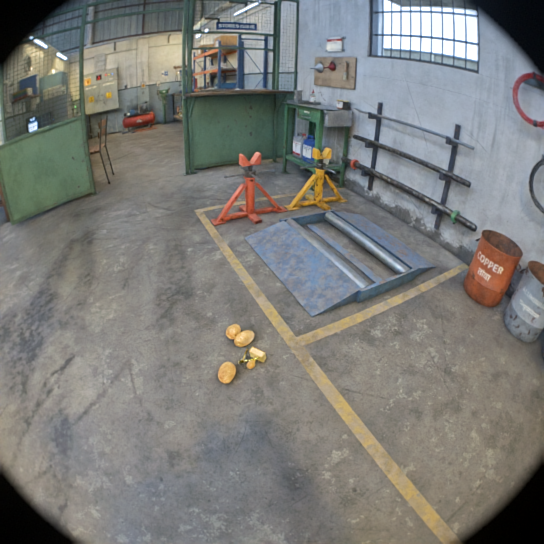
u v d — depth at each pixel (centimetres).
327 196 290.9
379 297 168.5
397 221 253.2
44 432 86.1
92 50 532.6
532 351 124.3
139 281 174.8
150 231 226.1
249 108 331.1
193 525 69.0
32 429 85.2
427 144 204.2
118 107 670.4
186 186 307.4
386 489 79.8
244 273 184.4
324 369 128.0
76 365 119.3
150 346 134.6
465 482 74.2
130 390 113.2
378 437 98.8
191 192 292.7
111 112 668.6
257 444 98.3
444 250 215.9
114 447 89.8
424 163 202.7
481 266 155.3
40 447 79.6
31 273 176.3
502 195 156.1
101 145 323.4
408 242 223.0
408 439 96.3
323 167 249.8
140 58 608.4
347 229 219.8
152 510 71.3
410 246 218.0
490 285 152.1
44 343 126.7
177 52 653.5
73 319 144.0
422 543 57.1
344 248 211.4
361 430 102.1
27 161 218.1
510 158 140.6
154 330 143.3
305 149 307.1
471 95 149.4
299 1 262.6
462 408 104.2
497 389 108.7
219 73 432.5
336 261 182.7
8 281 166.5
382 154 253.2
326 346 139.0
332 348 138.0
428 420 102.3
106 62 575.9
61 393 104.8
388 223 248.6
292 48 304.3
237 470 89.0
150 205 267.7
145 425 100.5
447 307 160.7
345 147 289.2
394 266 183.8
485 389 110.2
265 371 126.9
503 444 83.2
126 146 514.0
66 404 100.8
